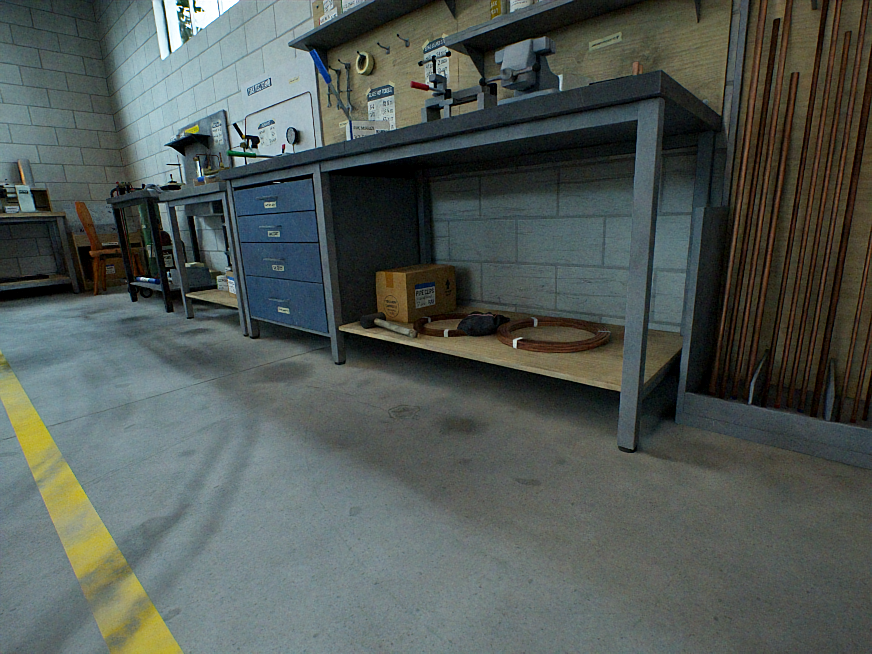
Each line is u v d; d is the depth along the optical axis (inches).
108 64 196.52
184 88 151.31
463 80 77.70
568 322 68.27
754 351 51.93
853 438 40.70
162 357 86.03
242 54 123.36
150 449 50.10
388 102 90.25
